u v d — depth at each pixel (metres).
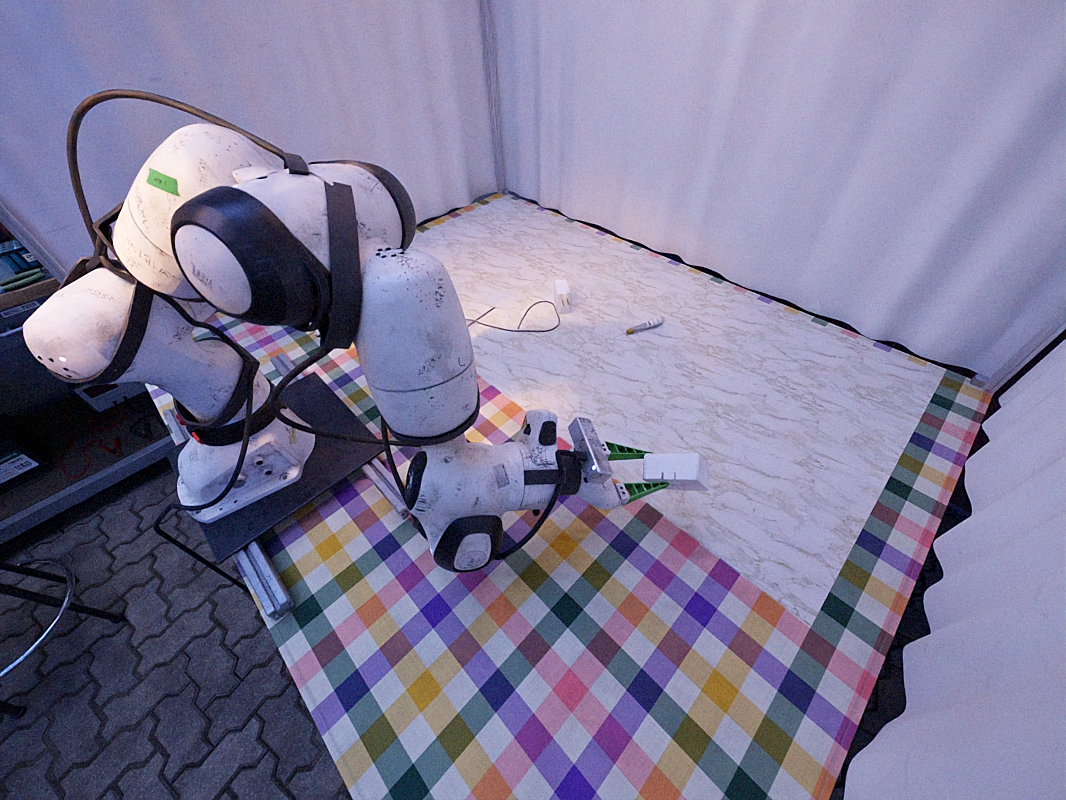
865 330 1.000
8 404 1.943
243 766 1.214
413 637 0.608
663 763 0.508
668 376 0.939
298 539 0.714
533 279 1.219
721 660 0.576
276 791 1.172
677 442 0.818
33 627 1.480
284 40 0.996
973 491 0.716
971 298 0.843
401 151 1.313
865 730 1.219
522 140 1.454
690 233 1.195
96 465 1.735
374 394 0.414
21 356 1.892
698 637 0.595
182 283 0.448
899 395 0.878
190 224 0.303
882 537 0.682
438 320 0.377
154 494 1.819
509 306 1.136
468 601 0.638
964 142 0.748
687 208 1.180
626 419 0.861
